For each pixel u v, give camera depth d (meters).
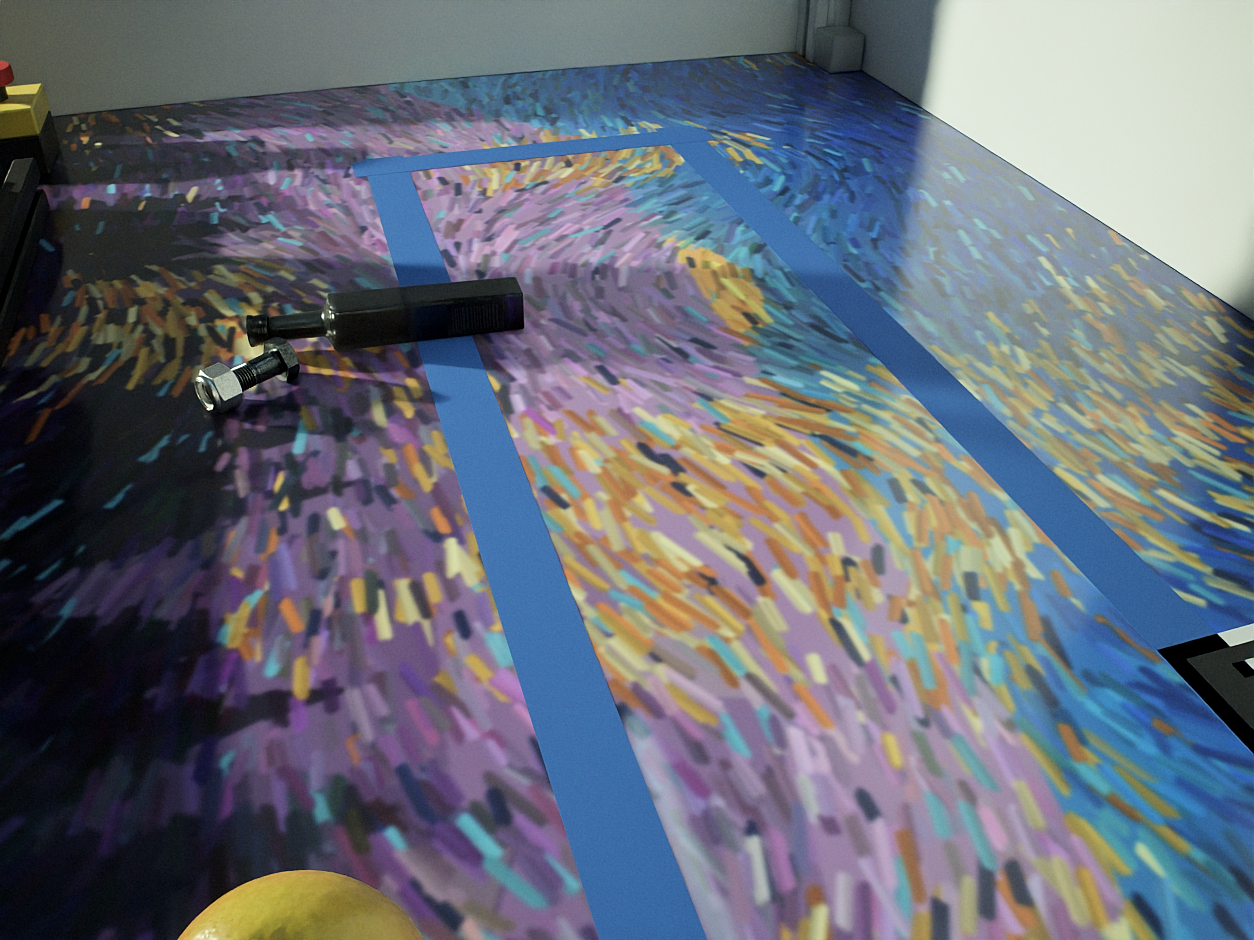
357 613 0.463
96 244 0.752
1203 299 0.712
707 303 0.692
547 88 1.041
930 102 0.999
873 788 0.394
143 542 0.497
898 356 0.643
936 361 0.639
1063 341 0.662
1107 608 0.472
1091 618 0.467
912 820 0.383
